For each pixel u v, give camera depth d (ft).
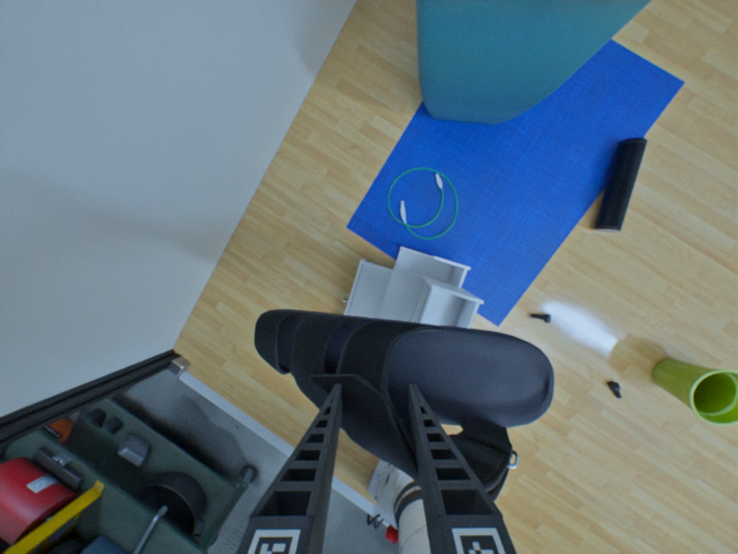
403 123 1.635
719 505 1.641
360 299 1.734
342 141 1.692
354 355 0.610
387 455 0.460
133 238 1.223
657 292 1.559
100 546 3.665
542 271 1.625
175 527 3.797
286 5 1.218
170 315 1.772
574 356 1.655
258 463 5.058
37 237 0.913
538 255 1.614
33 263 0.945
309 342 0.695
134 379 1.701
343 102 1.666
